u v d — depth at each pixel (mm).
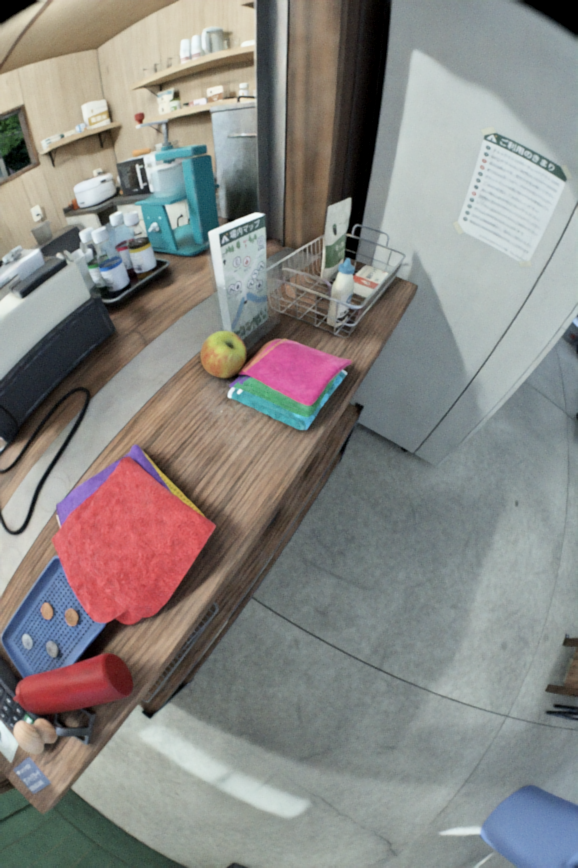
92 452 394
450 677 898
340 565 1166
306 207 567
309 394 396
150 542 303
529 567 1107
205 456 394
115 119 981
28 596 272
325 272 565
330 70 224
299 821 559
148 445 401
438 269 633
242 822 550
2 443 402
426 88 228
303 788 669
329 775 704
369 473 1364
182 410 429
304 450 400
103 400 441
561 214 290
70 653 254
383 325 533
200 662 909
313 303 560
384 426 1315
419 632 1015
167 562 298
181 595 308
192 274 630
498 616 1010
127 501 324
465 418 977
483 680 865
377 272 581
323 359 434
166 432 411
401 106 302
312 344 498
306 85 274
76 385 462
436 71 172
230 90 727
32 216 1151
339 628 1041
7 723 155
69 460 387
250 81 655
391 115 335
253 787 670
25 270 327
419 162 415
